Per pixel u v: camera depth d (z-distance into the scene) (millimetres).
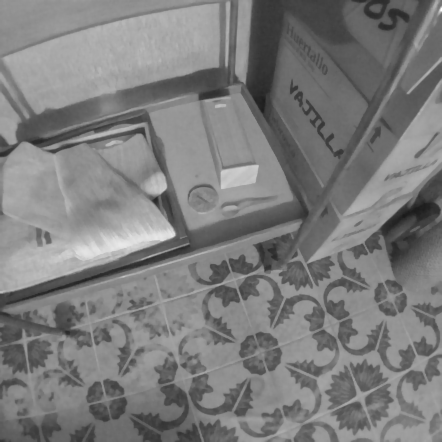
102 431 599
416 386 645
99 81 727
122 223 474
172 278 774
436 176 738
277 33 766
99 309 732
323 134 523
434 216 698
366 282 773
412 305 742
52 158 578
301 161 637
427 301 746
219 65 813
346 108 435
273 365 680
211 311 737
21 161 557
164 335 708
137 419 617
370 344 699
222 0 147
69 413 613
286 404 639
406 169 437
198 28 687
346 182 504
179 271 782
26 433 579
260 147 628
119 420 614
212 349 696
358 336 709
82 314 724
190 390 652
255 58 827
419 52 239
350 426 610
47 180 553
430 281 772
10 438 568
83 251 464
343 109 443
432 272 784
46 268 482
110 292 753
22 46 129
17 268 473
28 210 520
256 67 859
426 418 605
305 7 425
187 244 512
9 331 692
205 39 722
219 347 698
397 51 210
